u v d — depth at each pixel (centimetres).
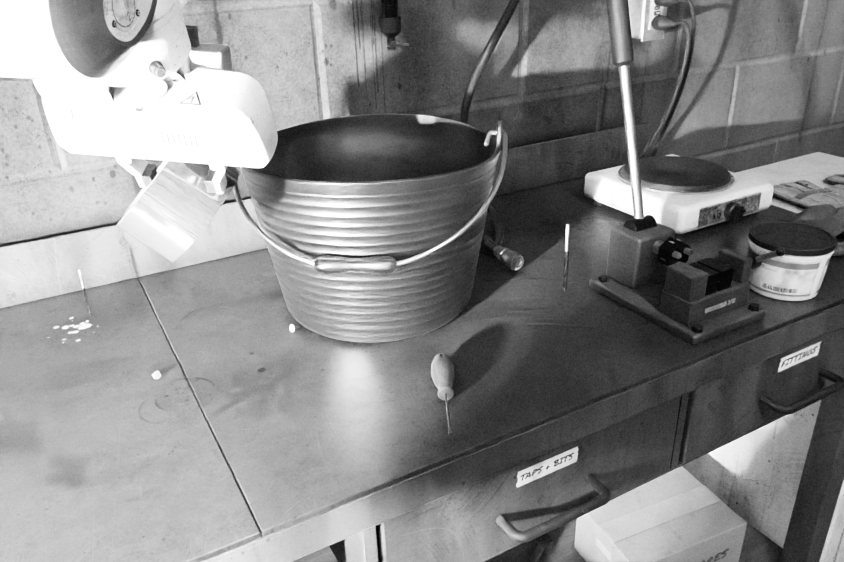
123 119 63.0
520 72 136.3
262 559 64.8
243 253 119.3
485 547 81.6
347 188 78.3
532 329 94.1
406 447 73.3
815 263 95.5
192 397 82.4
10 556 61.8
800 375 102.8
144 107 60.7
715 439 97.8
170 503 67.1
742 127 173.4
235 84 61.2
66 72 45.4
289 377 85.5
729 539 136.3
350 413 78.8
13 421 79.3
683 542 132.9
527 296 102.5
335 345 91.9
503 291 104.1
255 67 111.5
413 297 88.3
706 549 134.4
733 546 138.0
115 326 98.1
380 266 81.8
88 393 83.8
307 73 115.9
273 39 111.2
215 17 105.9
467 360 87.8
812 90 181.3
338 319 89.8
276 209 84.3
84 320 99.9
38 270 104.4
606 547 135.6
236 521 64.8
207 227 114.5
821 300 98.9
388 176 109.6
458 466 73.1
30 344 94.4
